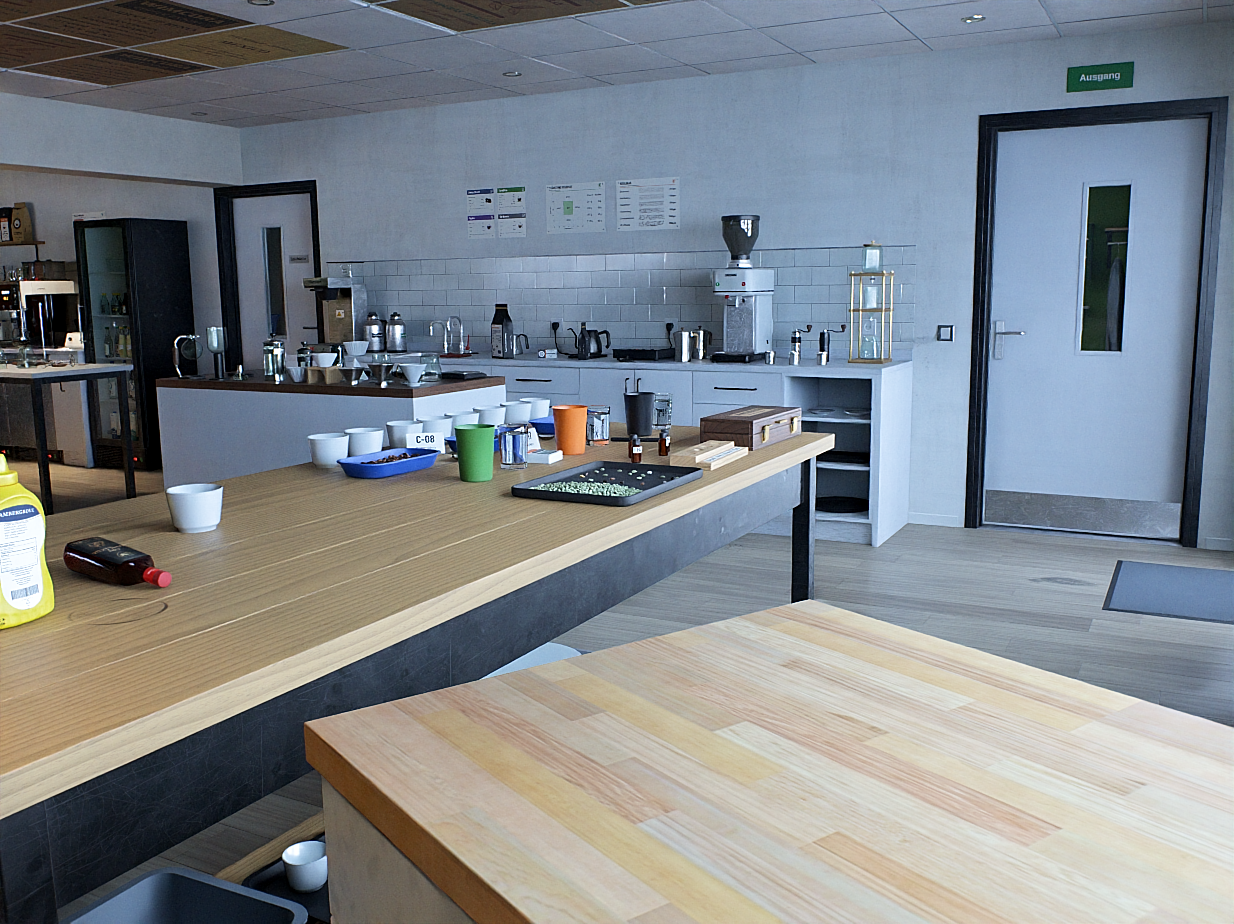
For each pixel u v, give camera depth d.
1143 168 5.393
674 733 0.962
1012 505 5.930
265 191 7.977
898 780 0.864
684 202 6.451
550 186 6.851
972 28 5.160
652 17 4.889
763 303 6.064
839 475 6.161
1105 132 5.449
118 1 4.505
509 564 1.473
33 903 0.905
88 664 1.094
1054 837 0.771
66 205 9.042
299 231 8.029
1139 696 3.502
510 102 6.905
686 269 6.510
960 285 5.784
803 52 5.669
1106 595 4.630
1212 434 5.326
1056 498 5.817
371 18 4.833
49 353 8.412
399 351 7.325
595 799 0.839
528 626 1.595
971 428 5.862
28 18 4.741
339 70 5.966
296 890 1.974
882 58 5.798
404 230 7.442
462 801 0.839
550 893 0.709
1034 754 0.907
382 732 0.972
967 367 5.829
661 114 6.437
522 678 1.103
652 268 6.613
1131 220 5.448
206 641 1.163
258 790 1.144
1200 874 0.718
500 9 4.753
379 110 7.325
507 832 0.790
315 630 1.197
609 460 2.343
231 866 2.075
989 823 0.792
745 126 6.208
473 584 1.387
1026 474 5.873
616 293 6.752
